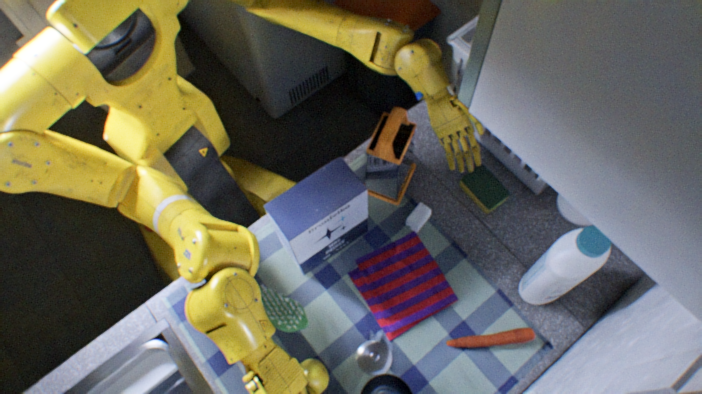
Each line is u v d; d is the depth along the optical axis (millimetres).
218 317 700
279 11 1139
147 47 860
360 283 1095
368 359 1026
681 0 305
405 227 1139
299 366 770
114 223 2163
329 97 2387
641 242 471
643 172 415
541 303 1057
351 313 1073
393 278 1096
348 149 2272
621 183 444
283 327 1006
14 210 2202
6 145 725
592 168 463
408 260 1111
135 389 1064
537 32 415
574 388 708
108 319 2000
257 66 1973
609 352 730
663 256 458
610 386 582
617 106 395
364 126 2317
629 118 393
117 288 2049
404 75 1086
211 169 1273
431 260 1107
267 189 1786
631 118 391
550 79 436
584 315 1057
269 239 1145
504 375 1014
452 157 1141
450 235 1136
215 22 2059
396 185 1095
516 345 1037
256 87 2178
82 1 695
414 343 1044
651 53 343
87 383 1031
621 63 367
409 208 1165
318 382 962
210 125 1149
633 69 362
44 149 765
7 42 2581
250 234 784
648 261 480
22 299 2043
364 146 1234
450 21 1945
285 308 1021
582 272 877
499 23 445
